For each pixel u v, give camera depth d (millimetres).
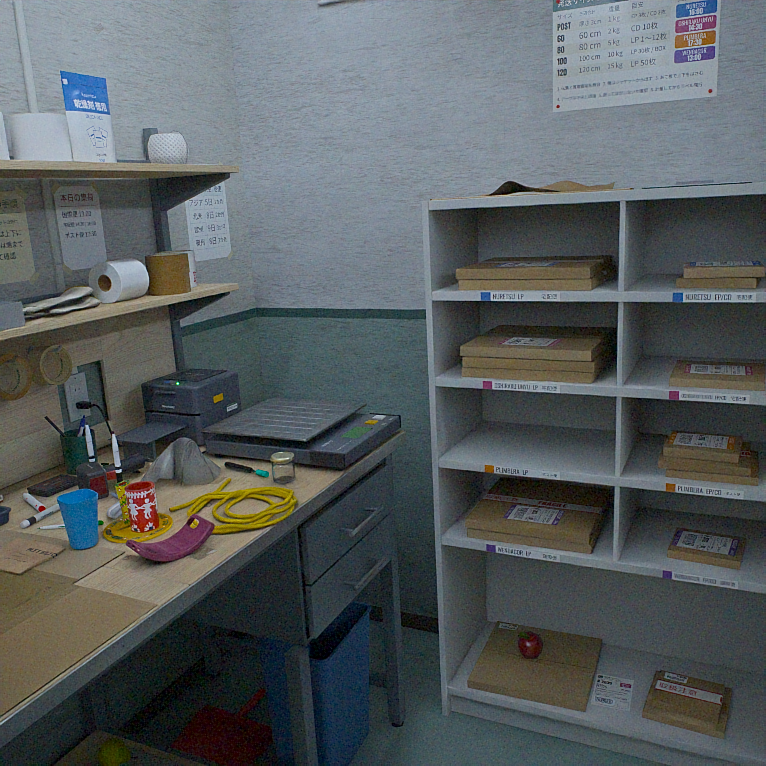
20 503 1688
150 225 2222
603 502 2180
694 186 1665
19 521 1588
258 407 2090
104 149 1854
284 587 1705
